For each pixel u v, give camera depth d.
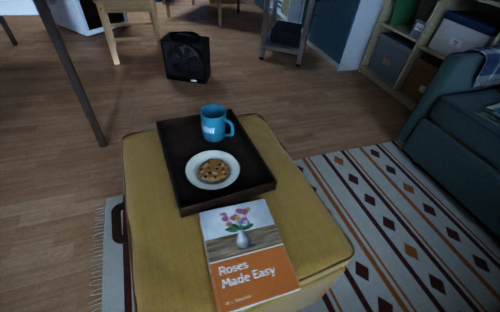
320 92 2.008
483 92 1.289
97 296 0.848
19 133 1.359
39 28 2.366
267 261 0.540
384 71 2.137
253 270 0.523
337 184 1.316
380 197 1.280
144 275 0.511
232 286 0.496
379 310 0.899
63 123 1.452
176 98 1.749
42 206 1.065
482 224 1.219
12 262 0.897
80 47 2.168
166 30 2.643
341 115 1.799
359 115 1.823
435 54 1.694
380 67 2.169
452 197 1.328
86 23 2.262
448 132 1.274
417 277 0.999
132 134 0.822
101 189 1.156
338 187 1.302
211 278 0.505
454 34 1.595
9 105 1.519
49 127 1.417
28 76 1.766
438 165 1.295
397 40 1.997
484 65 1.183
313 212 0.661
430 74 1.765
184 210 0.591
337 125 1.706
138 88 1.794
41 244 0.952
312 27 2.530
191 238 0.576
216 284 0.496
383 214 1.206
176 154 0.750
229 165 0.724
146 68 2.015
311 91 2.005
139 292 0.491
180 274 0.520
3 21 1.955
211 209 0.638
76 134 1.398
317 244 0.600
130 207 0.623
